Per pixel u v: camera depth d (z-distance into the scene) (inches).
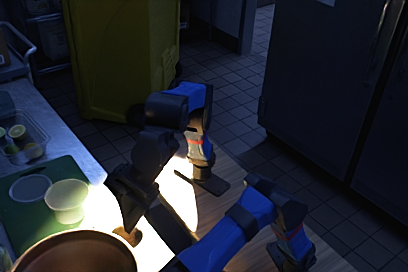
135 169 30.95
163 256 41.80
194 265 26.33
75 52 107.98
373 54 75.69
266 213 27.43
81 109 118.88
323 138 95.65
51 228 43.68
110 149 110.69
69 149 54.90
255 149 112.83
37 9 122.19
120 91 113.53
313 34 87.48
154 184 32.76
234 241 26.90
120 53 106.22
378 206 89.81
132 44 103.85
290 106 100.65
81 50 106.76
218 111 127.36
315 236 46.24
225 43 163.73
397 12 71.44
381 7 73.42
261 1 201.25
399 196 84.52
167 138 29.08
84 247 38.34
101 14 100.01
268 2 204.62
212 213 48.38
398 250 87.30
